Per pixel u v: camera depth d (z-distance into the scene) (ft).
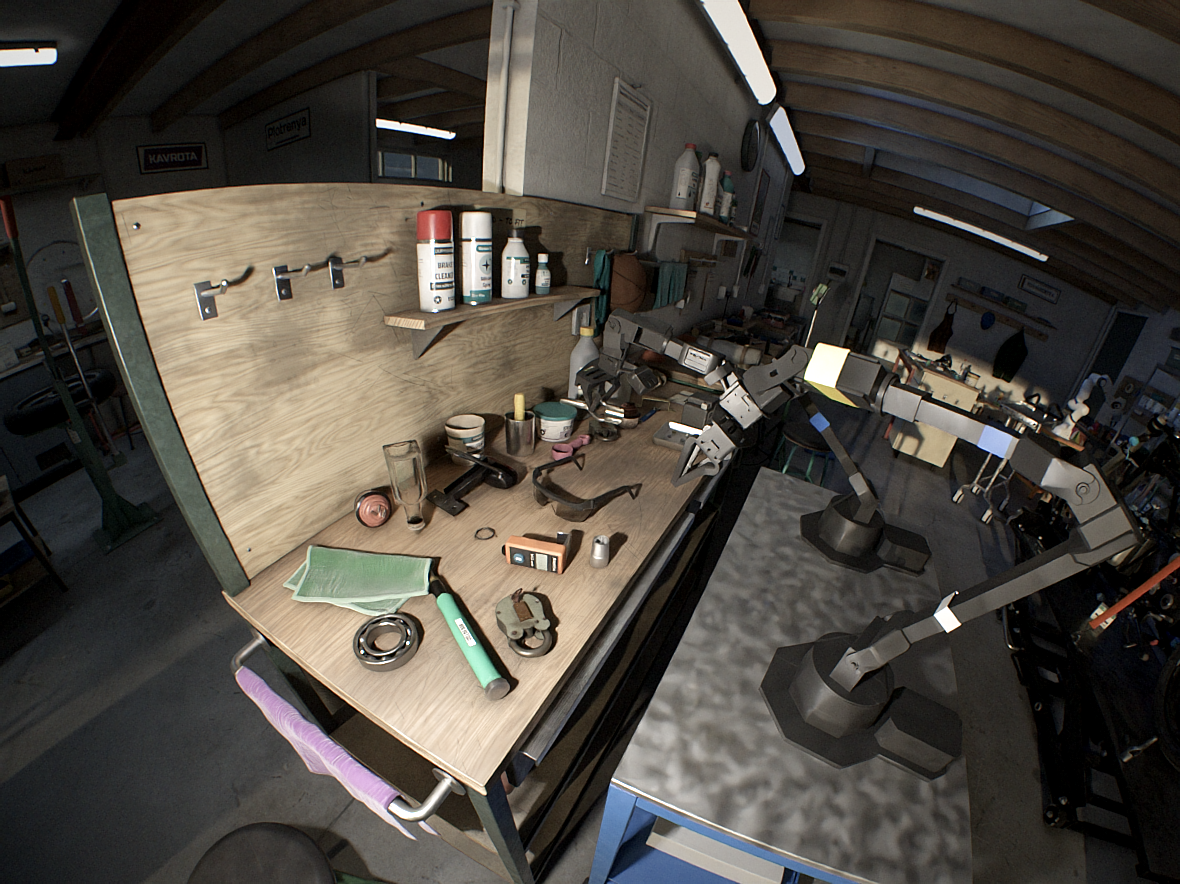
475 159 15.753
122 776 2.928
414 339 2.263
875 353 28.489
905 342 27.152
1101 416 12.497
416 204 1.847
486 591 2.051
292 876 1.872
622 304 3.969
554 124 2.482
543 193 2.780
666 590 4.265
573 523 2.553
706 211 4.760
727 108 4.861
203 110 6.115
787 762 1.702
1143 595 4.310
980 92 4.018
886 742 1.733
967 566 8.178
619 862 2.973
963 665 5.958
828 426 2.515
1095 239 7.292
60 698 3.204
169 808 2.907
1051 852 3.691
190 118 6.127
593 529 2.533
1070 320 13.403
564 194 2.989
